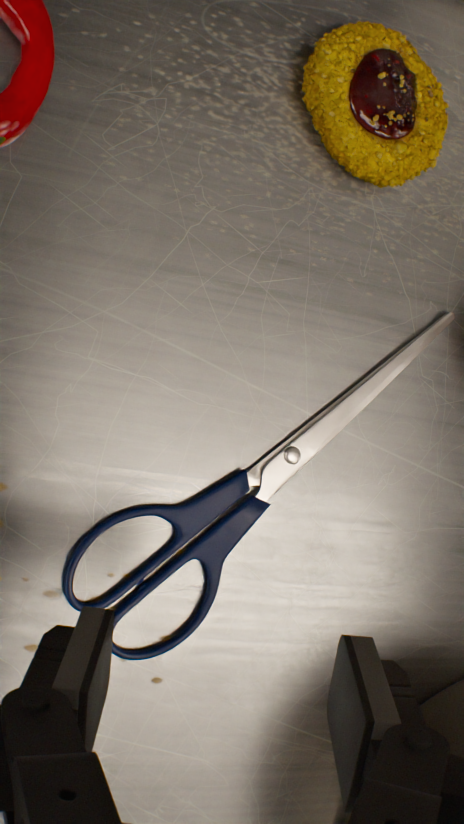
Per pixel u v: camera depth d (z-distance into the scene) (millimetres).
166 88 268
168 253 269
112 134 262
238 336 278
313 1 288
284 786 286
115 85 262
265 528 282
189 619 272
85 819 98
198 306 273
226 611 277
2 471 250
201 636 274
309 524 288
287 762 286
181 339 271
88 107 258
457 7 313
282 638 285
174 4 269
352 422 294
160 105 267
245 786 280
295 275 286
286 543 285
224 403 276
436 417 307
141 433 266
